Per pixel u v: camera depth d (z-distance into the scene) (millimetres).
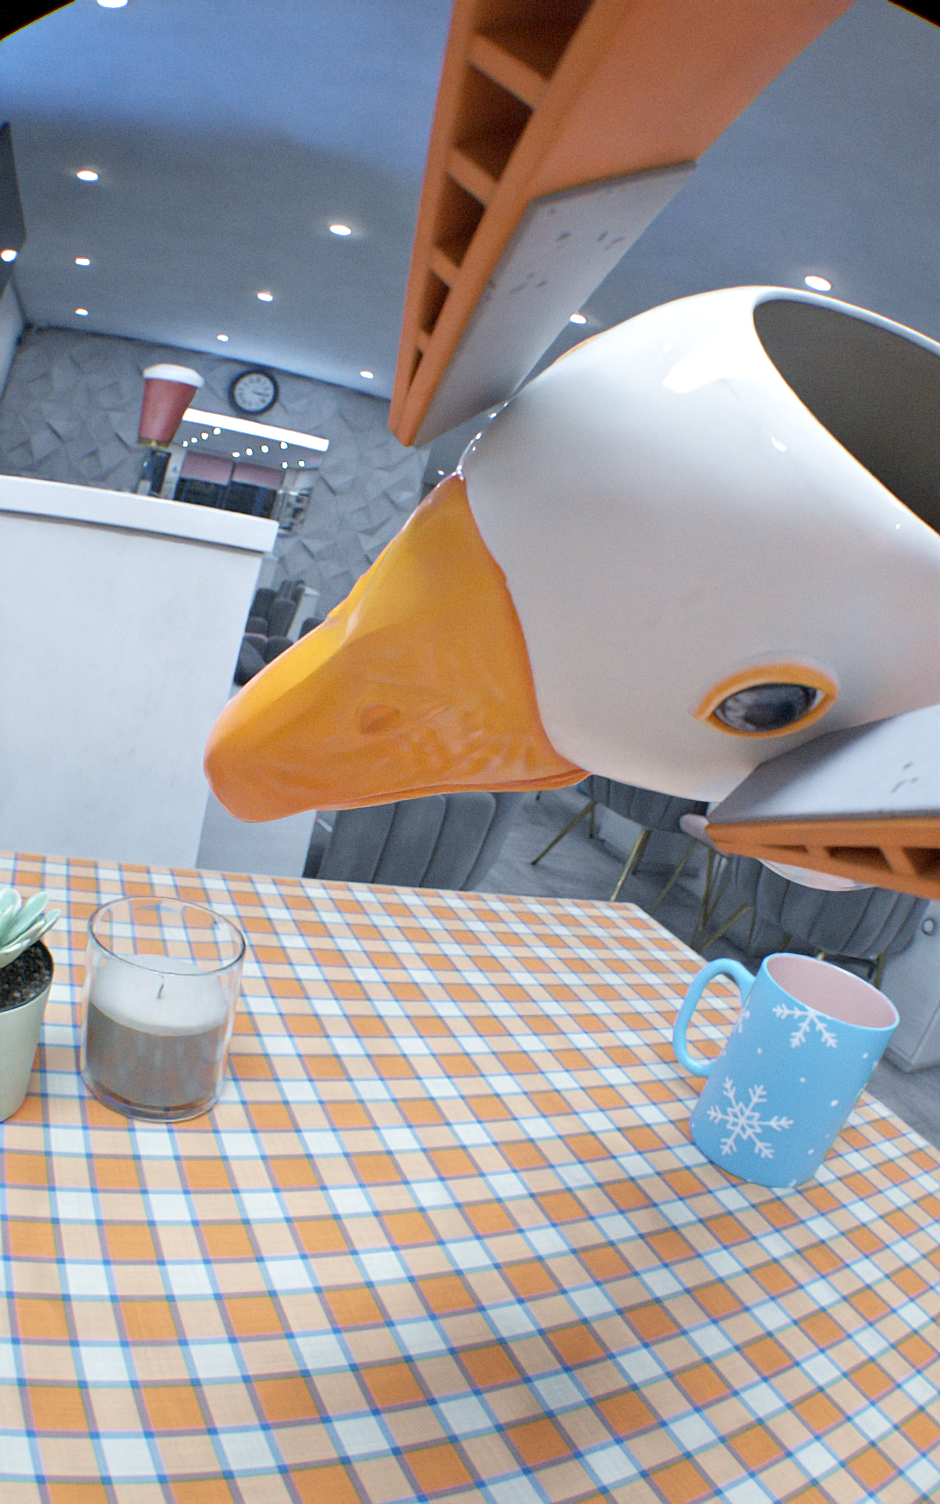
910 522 80
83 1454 197
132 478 5300
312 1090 454
